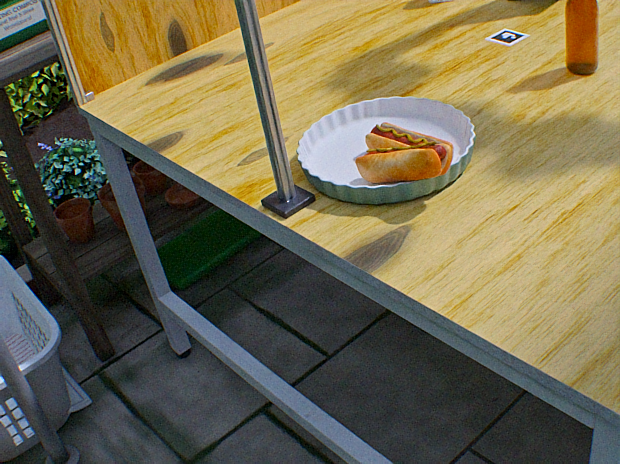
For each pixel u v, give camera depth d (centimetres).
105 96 161.9
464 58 149.7
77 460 175.4
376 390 182.4
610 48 144.7
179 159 133.4
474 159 119.0
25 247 213.2
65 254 185.0
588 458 156.1
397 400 178.8
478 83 139.9
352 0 186.6
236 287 222.6
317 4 187.9
